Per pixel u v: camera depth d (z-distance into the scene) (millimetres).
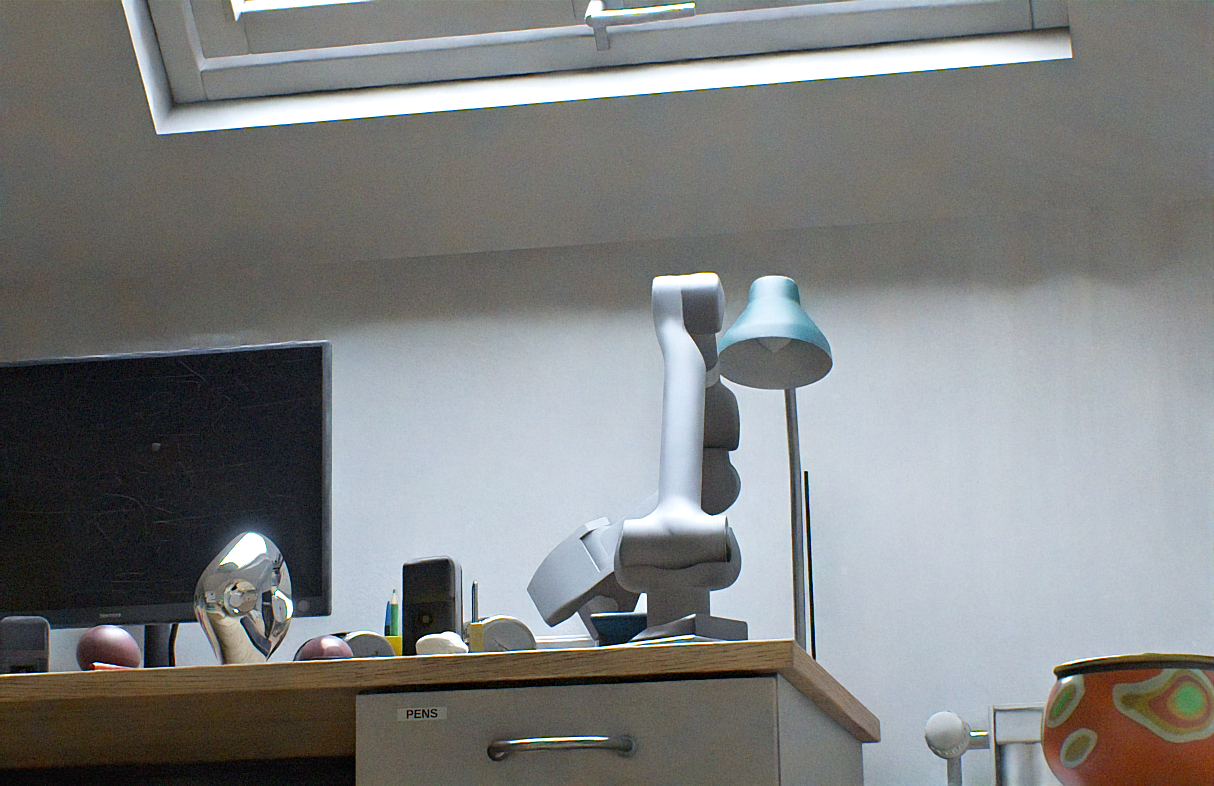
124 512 3604
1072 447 3602
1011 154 3635
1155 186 3631
